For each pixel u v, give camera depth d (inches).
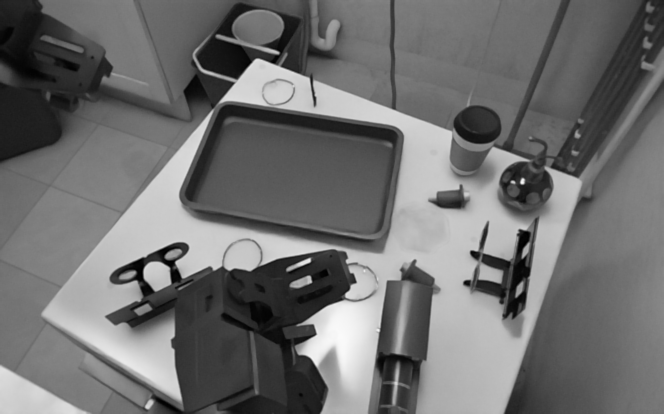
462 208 31.27
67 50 16.82
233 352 13.84
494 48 72.99
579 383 41.48
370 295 28.35
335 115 35.27
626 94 45.35
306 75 83.96
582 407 39.05
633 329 34.82
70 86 16.65
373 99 81.02
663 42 40.18
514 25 68.97
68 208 71.67
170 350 27.16
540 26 67.61
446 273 29.10
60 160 75.98
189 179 31.21
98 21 64.67
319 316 27.94
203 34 74.84
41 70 16.69
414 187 32.12
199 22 72.87
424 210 31.25
